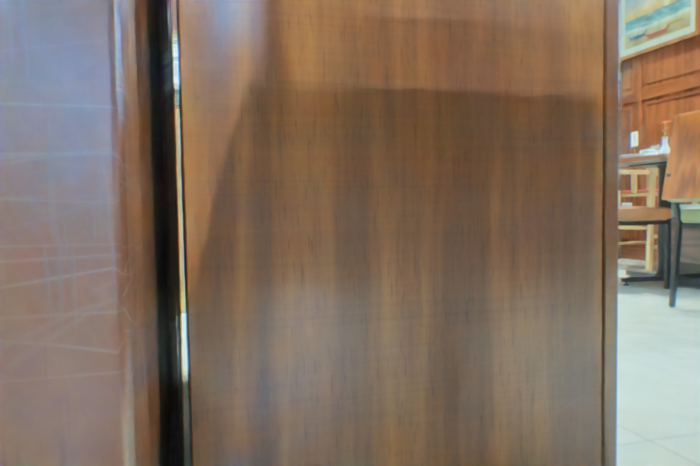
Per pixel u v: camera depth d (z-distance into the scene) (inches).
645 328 89.48
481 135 20.94
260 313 19.09
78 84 3.62
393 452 20.56
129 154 4.12
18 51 3.52
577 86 21.92
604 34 22.30
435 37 20.31
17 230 3.56
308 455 19.73
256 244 18.96
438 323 20.81
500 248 21.34
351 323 19.94
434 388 20.88
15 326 3.58
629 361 70.80
